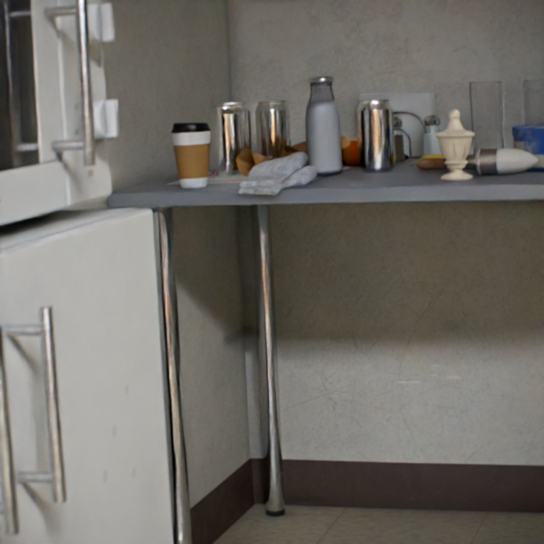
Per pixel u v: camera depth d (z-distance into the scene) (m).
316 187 2.472
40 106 1.458
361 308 3.204
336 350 3.234
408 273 3.164
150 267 1.619
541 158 2.567
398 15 3.090
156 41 2.806
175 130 2.553
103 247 1.501
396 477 3.232
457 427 3.181
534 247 3.079
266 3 3.167
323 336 3.238
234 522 3.198
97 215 1.573
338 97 3.152
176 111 2.905
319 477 3.283
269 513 3.235
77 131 1.540
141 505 1.589
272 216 3.231
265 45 3.181
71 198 1.526
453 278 3.137
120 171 2.645
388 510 3.232
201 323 3.034
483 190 2.385
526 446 3.144
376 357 3.210
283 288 3.248
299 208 3.212
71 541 1.422
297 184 2.530
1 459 1.210
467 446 3.181
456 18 3.056
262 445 3.314
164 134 2.845
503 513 3.162
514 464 3.157
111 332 1.519
